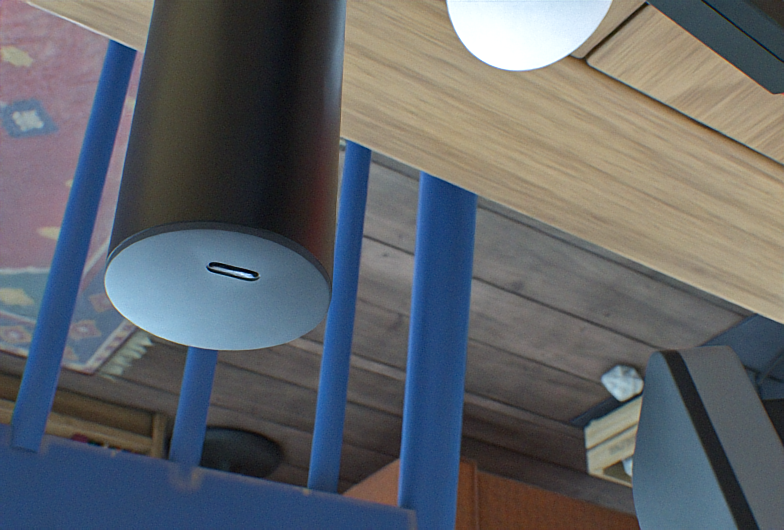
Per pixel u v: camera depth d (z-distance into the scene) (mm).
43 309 485
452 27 354
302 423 2254
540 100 381
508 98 380
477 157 405
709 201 425
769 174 412
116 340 1984
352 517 515
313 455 532
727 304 1889
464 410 2205
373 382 2116
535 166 409
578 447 2336
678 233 442
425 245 598
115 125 528
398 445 2332
